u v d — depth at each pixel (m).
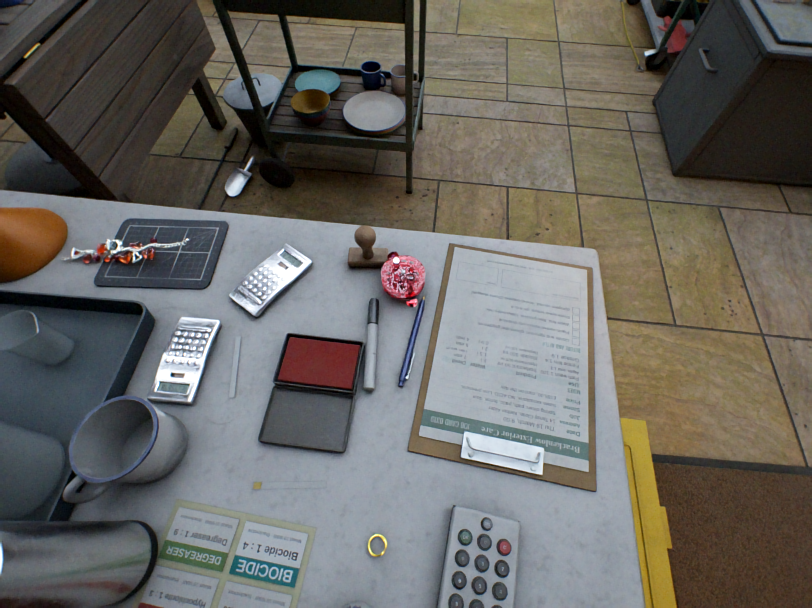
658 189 1.710
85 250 0.616
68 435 0.487
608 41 2.283
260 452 0.483
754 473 1.140
